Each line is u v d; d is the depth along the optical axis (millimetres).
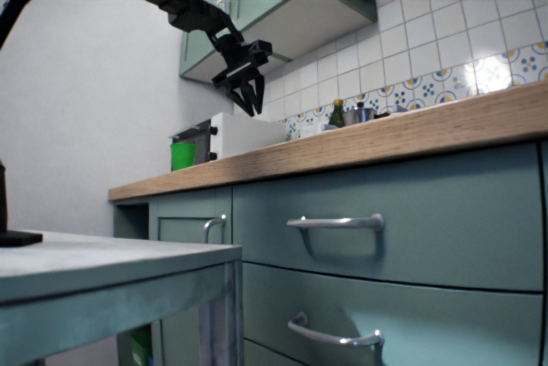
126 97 1419
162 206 903
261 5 1097
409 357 343
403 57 1036
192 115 1629
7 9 319
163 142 1518
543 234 259
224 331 360
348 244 427
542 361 253
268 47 753
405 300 358
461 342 302
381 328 376
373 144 382
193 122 1629
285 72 1479
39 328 163
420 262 350
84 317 195
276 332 515
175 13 603
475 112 293
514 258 275
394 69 1060
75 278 191
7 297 146
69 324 183
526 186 273
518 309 265
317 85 1324
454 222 325
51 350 167
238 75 698
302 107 1379
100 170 1318
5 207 316
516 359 258
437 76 943
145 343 1279
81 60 1294
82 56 1298
